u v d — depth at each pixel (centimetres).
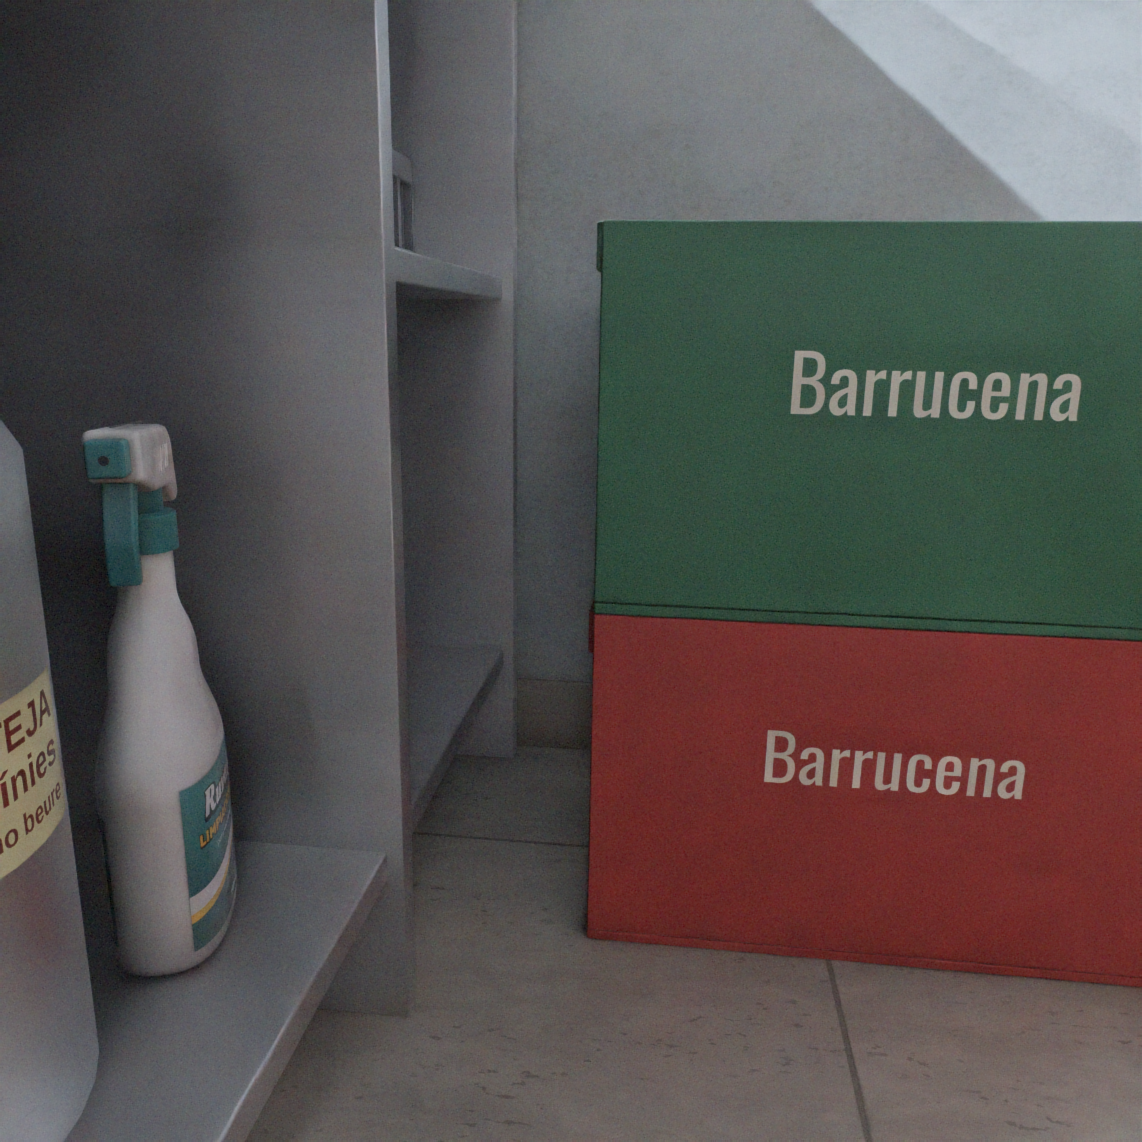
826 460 59.1
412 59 83.1
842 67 82.8
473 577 94.1
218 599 55.7
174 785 44.7
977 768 62.7
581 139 86.7
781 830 65.5
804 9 82.0
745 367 58.3
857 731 63.1
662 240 57.1
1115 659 59.9
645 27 83.9
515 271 87.4
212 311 51.6
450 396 90.0
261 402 52.5
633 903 68.3
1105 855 63.1
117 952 46.9
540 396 92.9
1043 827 63.2
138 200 50.6
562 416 93.1
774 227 56.1
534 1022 61.1
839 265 56.2
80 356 53.1
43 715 34.8
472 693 83.8
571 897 74.6
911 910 65.8
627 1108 54.5
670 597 62.4
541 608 98.2
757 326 57.6
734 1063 58.0
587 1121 53.6
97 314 52.4
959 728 62.2
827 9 81.8
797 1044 59.6
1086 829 62.9
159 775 44.4
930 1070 57.6
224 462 53.6
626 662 63.9
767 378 58.2
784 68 83.3
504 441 90.4
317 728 57.0
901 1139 52.7
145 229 50.9
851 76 82.8
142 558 45.3
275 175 49.4
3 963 32.8
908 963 66.8
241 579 55.2
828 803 64.6
